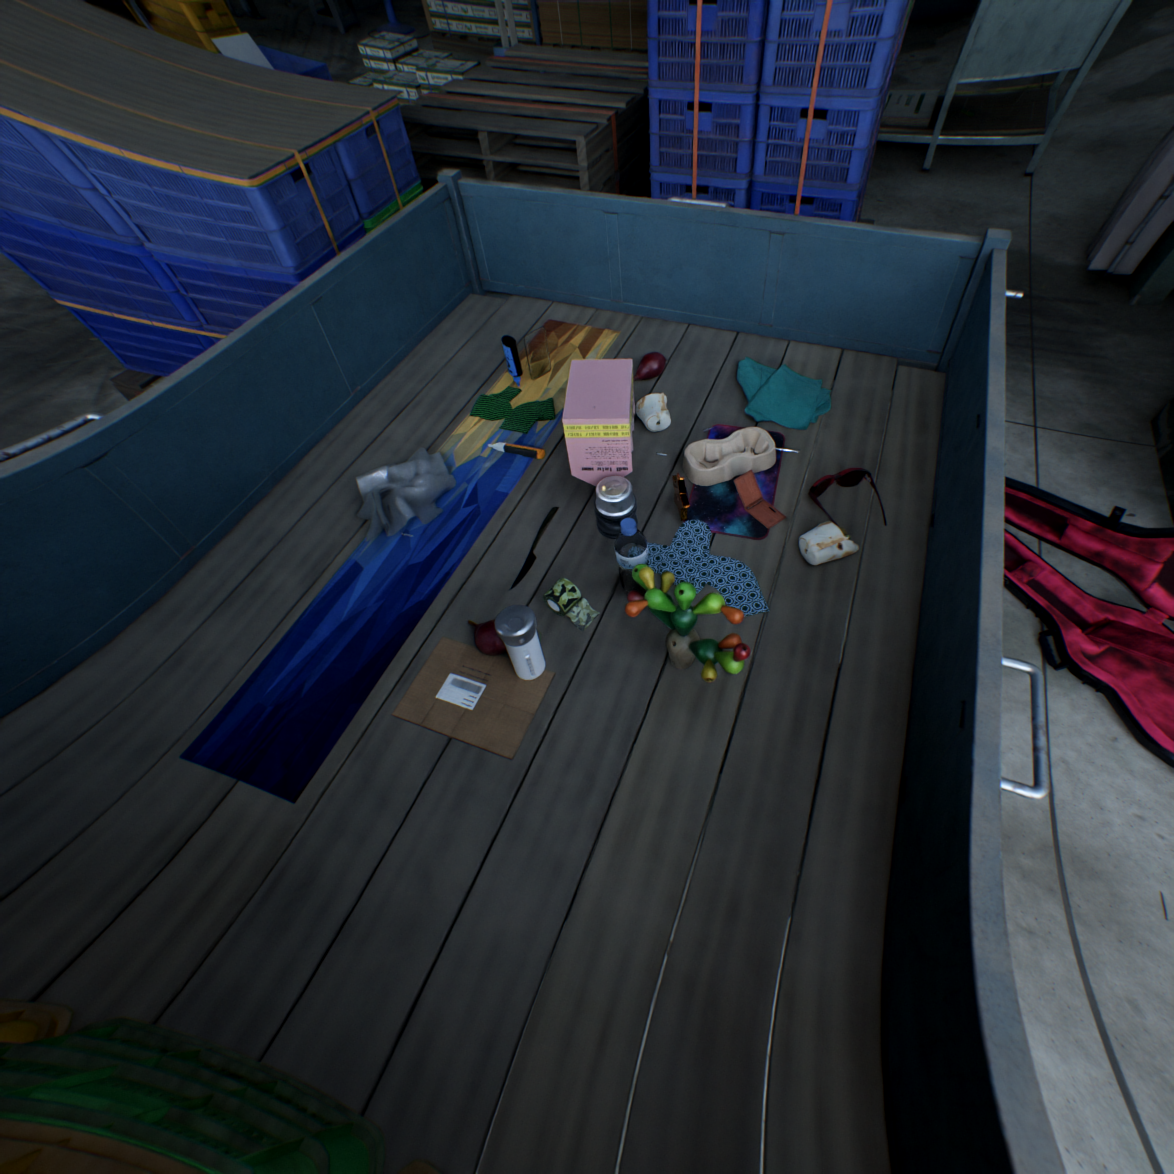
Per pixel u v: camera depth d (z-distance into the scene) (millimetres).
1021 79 5201
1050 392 2729
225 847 999
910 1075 718
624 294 1913
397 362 1818
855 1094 799
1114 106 4618
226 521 1413
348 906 936
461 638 1229
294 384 1499
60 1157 579
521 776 1051
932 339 1682
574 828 995
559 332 1912
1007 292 1478
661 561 1328
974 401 1218
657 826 992
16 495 1082
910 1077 717
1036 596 2001
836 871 940
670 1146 778
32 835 1046
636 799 1020
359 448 1604
